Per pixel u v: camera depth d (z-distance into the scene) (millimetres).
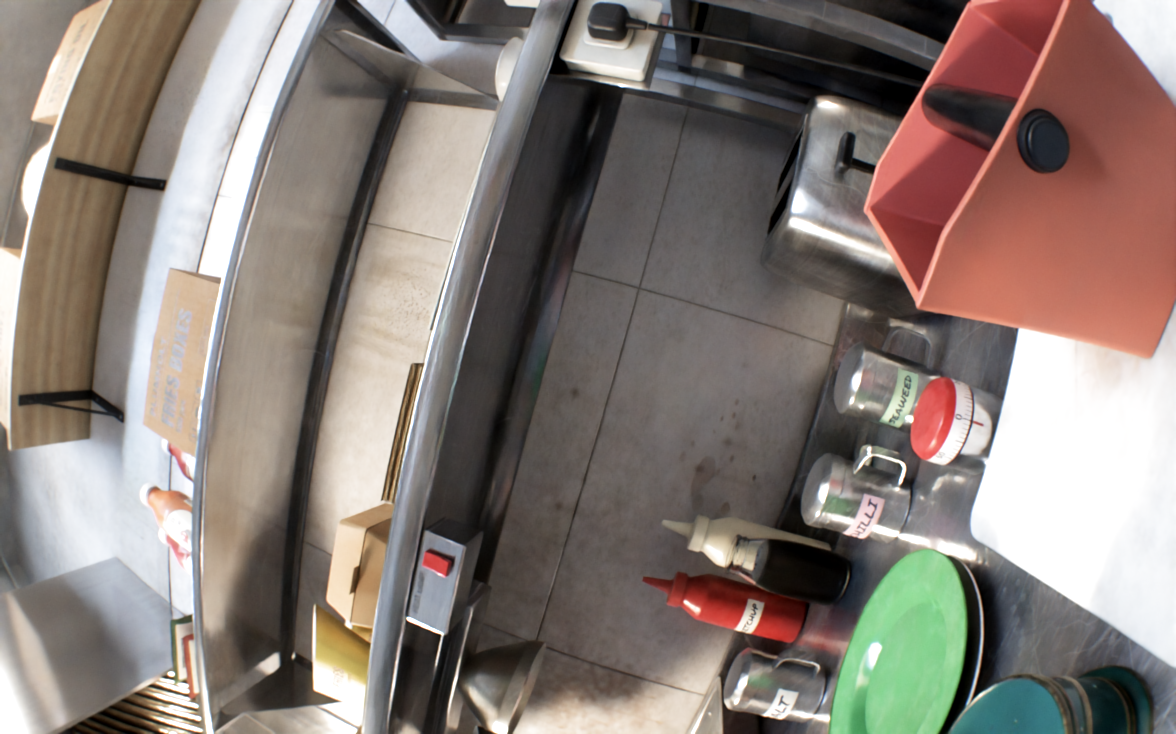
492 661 631
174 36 917
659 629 786
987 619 272
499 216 466
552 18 447
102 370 1014
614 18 421
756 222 740
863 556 534
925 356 481
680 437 771
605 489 794
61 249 834
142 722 856
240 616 758
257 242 638
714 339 758
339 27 621
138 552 1014
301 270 745
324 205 748
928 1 403
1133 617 131
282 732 939
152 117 966
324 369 867
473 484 694
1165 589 115
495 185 462
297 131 635
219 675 707
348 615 539
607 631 801
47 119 768
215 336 602
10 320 756
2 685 413
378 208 844
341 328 864
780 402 744
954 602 281
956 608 275
